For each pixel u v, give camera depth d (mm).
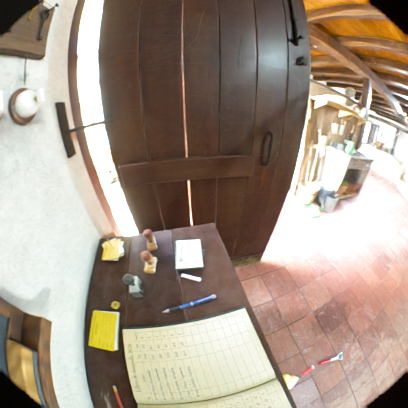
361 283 895
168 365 198
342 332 595
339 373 302
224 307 337
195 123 535
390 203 1972
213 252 489
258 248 1105
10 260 122
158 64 376
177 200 735
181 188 699
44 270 207
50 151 273
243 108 519
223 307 337
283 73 429
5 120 102
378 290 756
